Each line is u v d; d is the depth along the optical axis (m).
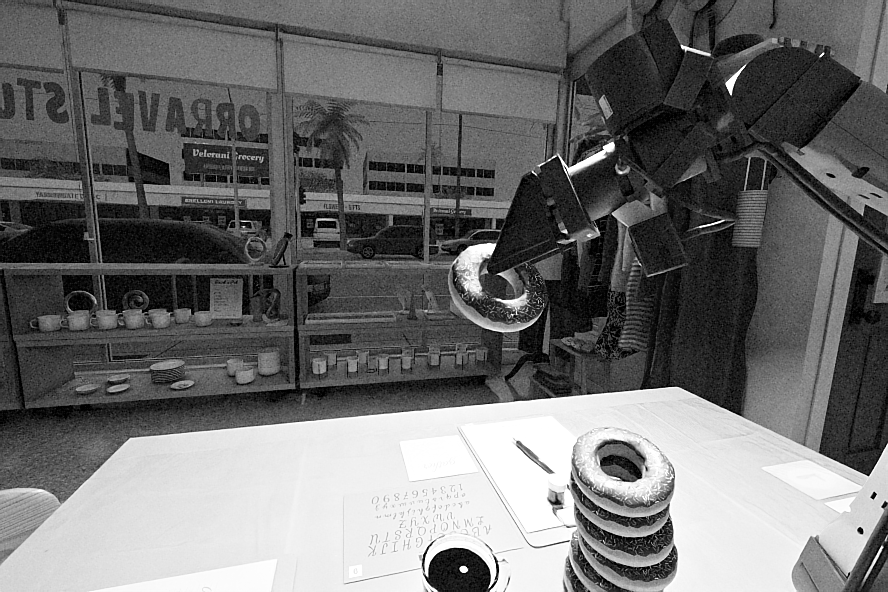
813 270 1.508
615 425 0.875
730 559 0.516
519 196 0.362
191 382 2.508
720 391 1.684
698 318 1.596
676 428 0.869
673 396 1.044
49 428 2.188
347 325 2.600
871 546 0.289
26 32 2.321
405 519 0.571
